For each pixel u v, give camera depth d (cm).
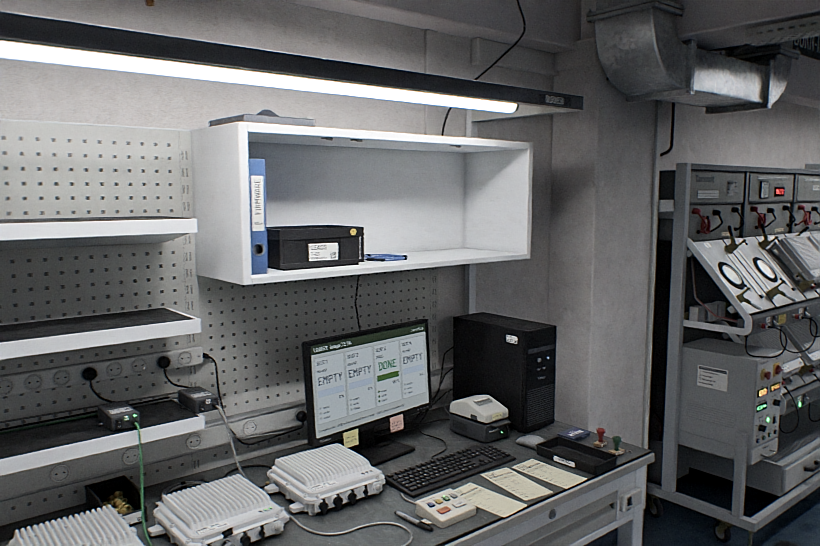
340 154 238.3
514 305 310.7
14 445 164.9
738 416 326.9
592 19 285.3
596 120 297.3
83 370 185.5
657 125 324.5
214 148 189.9
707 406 338.1
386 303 255.2
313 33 231.9
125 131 190.1
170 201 199.9
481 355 258.9
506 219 261.4
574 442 229.3
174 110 204.2
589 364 310.0
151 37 142.9
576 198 308.4
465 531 175.3
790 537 341.6
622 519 224.0
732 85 313.6
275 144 222.0
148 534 174.2
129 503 190.1
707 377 337.3
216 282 211.4
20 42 129.5
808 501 381.3
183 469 210.0
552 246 320.9
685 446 364.9
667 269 393.1
